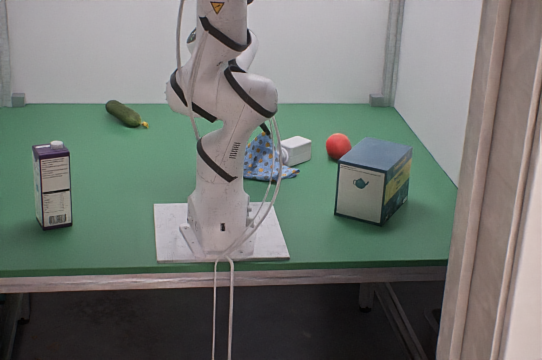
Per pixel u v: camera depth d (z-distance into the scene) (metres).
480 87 0.872
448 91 2.678
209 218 2.165
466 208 0.912
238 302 3.549
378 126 3.046
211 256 2.147
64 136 2.834
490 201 0.883
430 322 3.212
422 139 2.922
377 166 2.327
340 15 3.123
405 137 2.963
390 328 3.432
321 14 3.112
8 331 2.893
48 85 3.077
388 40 3.145
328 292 3.649
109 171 2.606
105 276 2.127
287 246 2.242
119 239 2.235
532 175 0.805
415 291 3.688
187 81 2.108
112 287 2.140
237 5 2.015
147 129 2.922
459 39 2.584
